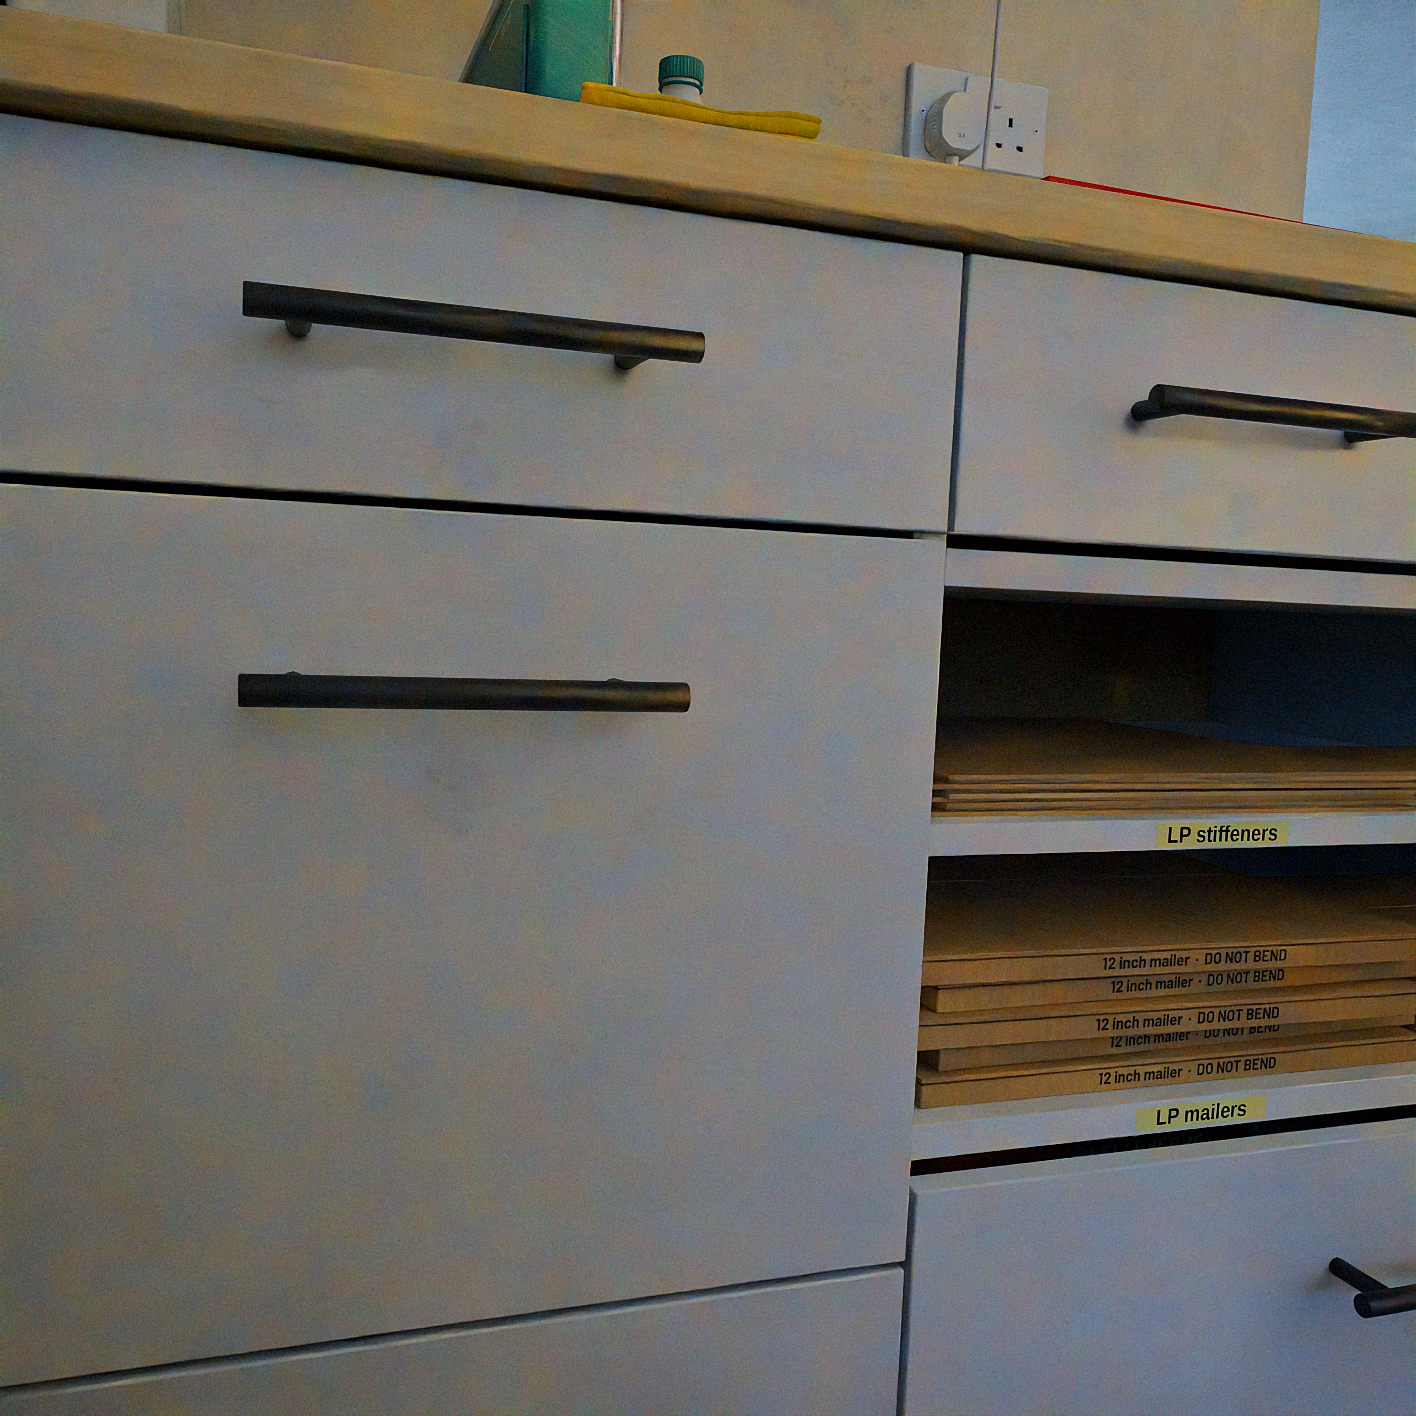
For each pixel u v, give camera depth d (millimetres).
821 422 575
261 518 504
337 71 480
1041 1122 676
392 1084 541
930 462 594
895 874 608
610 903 564
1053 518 617
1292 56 1348
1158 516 636
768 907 589
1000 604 1264
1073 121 1274
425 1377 557
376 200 506
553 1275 572
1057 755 773
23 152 466
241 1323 530
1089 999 709
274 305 457
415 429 519
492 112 499
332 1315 542
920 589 598
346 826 525
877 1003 611
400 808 531
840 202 548
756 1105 596
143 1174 512
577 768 554
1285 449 657
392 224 509
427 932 540
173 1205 517
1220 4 1315
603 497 546
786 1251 608
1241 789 729
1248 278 628
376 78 485
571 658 548
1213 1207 688
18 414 473
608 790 559
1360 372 668
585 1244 575
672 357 508
